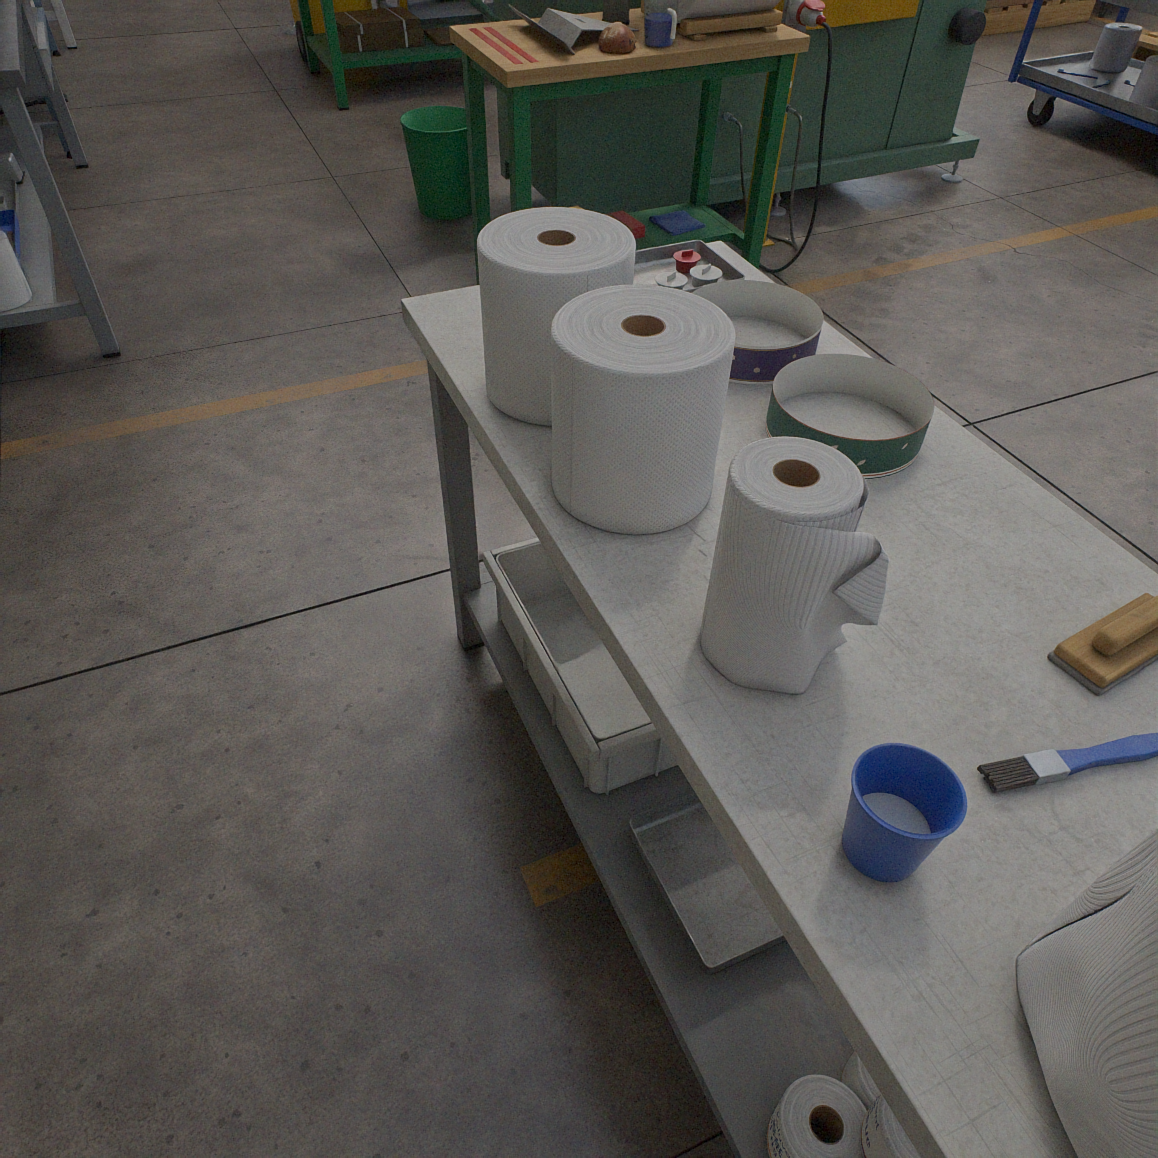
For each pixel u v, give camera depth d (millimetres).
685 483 1008
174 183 3846
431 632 2010
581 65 2427
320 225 3573
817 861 750
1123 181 4000
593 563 1008
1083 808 791
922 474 1136
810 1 2868
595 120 3146
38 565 2148
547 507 1079
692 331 957
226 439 2527
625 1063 1377
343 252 3402
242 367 2802
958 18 3492
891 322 3071
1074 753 817
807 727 849
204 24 5671
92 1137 1303
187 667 1928
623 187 3353
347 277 3255
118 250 3374
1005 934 709
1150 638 909
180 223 3558
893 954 695
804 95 3473
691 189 3313
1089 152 4258
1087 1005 574
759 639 832
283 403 2663
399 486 2387
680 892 1381
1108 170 4094
